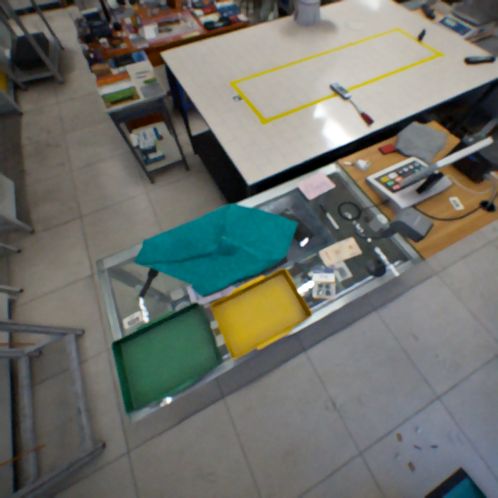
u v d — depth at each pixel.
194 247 0.832
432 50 1.513
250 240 0.861
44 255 1.863
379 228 0.869
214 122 1.232
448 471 1.265
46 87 2.860
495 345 1.535
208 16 2.033
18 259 1.851
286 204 0.944
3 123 2.576
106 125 2.539
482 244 1.857
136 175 2.220
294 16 1.681
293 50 1.535
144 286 0.802
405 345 1.542
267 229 0.880
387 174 0.974
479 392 1.422
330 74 1.410
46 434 1.358
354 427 1.355
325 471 1.272
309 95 1.323
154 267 0.817
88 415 1.396
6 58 2.840
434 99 1.293
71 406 1.417
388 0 1.841
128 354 0.708
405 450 1.306
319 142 1.157
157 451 1.318
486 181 0.987
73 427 1.371
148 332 0.735
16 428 1.373
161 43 1.845
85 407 1.321
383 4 1.811
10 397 1.419
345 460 1.291
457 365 1.487
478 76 1.382
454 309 1.639
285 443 1.327
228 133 1.194
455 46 1.531
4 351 1.323
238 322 0.745
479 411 1.380
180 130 2.489
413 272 1.762
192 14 2.057
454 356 1.510
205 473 1.274
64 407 1.415
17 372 1.501
